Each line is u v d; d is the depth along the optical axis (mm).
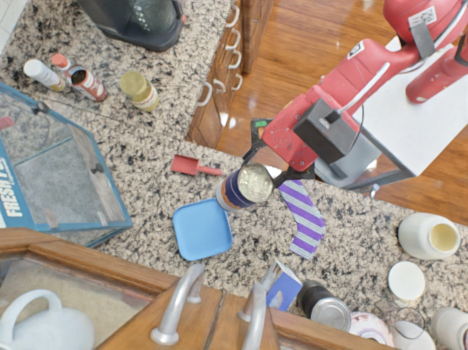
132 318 222
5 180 451
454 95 959
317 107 314
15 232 336
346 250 871
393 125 939
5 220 413
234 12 1215
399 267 843
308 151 446
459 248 876
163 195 894
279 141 450
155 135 927
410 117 945
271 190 489
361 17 2030
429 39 333
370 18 2029
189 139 1122
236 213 887
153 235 874
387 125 939
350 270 862
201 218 882
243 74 1947
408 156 922
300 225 877
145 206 888
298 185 897
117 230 828
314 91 357
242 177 466
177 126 933
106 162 910
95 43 980
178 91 953
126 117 936
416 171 914
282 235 877
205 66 970
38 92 948
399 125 940
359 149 1607
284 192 893
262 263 863
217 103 1412
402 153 924
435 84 832
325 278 857
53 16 988
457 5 321
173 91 953
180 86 956
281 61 1966
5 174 456
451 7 320
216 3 1011
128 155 915
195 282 289
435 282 858
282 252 869
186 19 999
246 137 1873
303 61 1968
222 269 859
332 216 888
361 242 876
